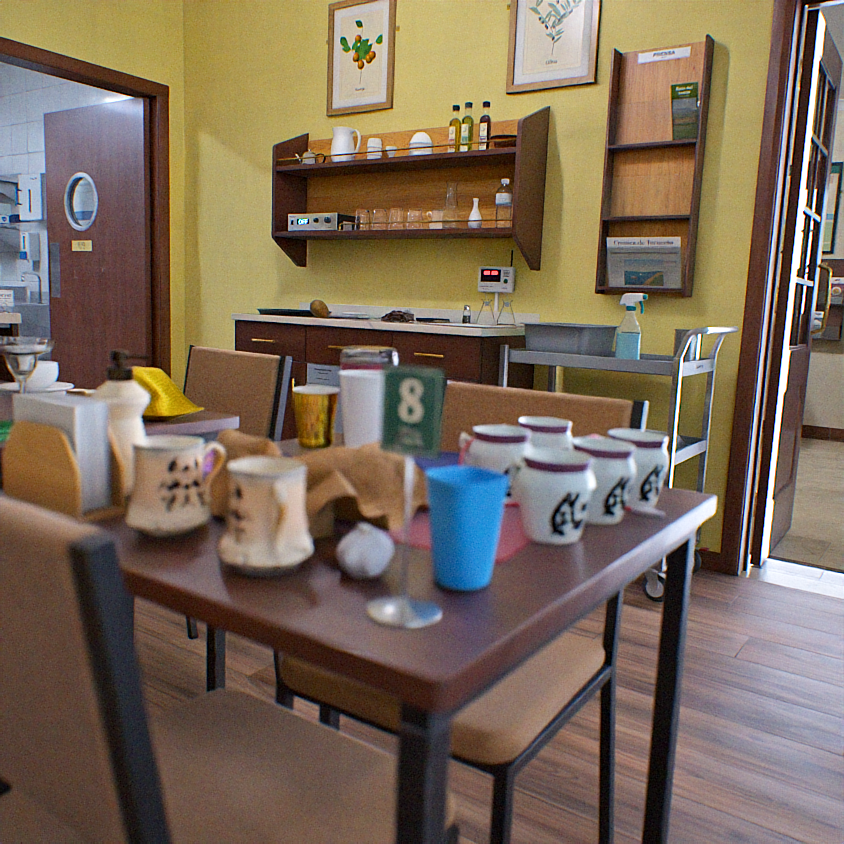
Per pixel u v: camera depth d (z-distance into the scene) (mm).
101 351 4838
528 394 1401
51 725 558
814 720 1990
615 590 855
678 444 2876
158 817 536
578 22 3185
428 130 3615
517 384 3330
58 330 5075
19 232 5623
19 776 618
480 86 3469
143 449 796
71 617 499
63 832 797
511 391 1420
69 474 846
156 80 4382
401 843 591
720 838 1530
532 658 1230
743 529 3040
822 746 1871
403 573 639
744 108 2878
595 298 3269
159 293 4559
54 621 513
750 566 3176
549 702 1110
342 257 4001
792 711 2031
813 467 5289
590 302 3283
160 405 1545
